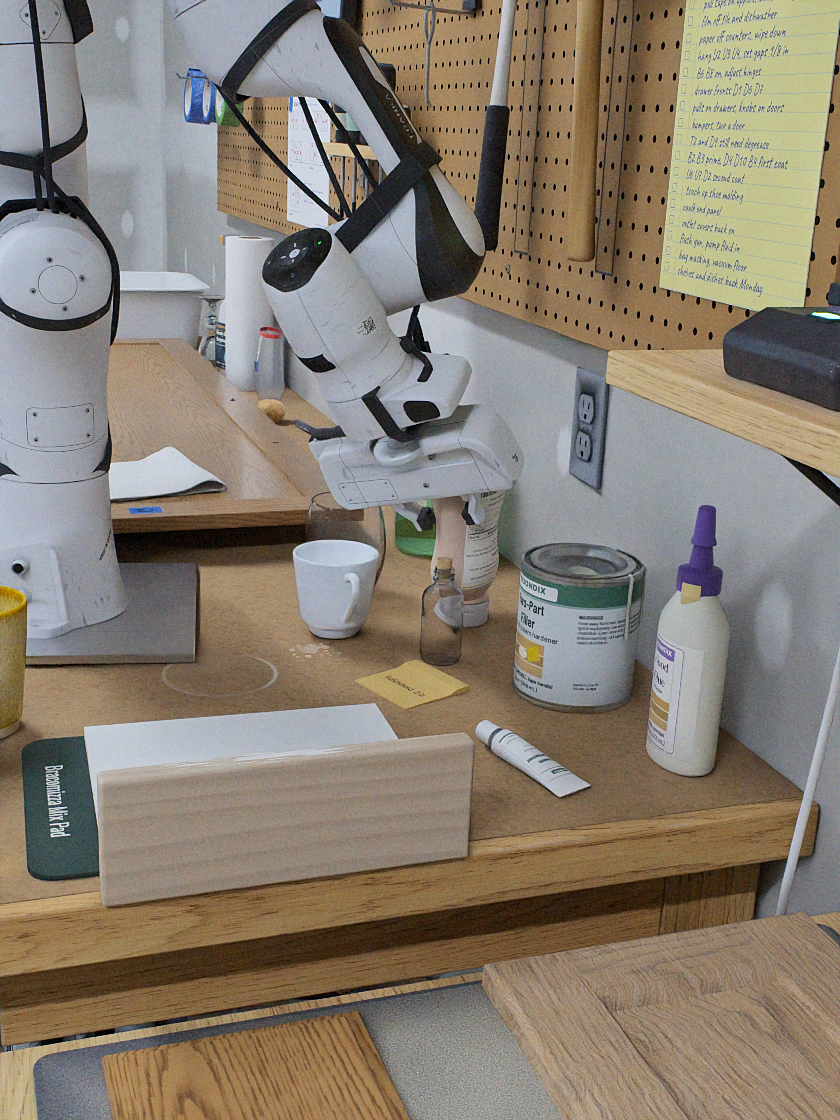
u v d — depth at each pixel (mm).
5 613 1052
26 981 922
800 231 986
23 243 1144
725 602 1162
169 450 1751
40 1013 933
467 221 1198
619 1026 833
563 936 1063
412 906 947
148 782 847
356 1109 751
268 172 2570
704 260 1112
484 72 1536
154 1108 744
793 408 611
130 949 884
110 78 3829
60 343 1195
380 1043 836
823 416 596
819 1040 840
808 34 963
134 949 885
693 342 1139
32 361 1213
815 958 911
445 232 1180
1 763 1050
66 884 889
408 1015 863
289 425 2277
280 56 1148
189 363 2482
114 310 1252
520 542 1580
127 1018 957
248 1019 858
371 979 1015
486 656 1310
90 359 1239
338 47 1150
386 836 916
